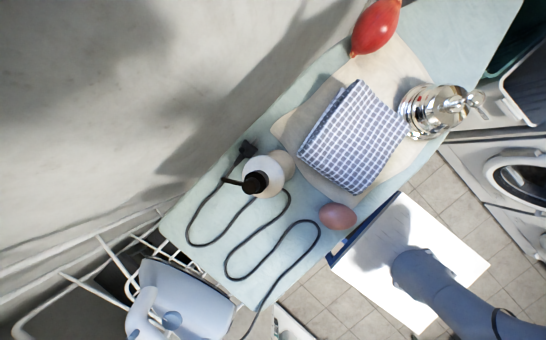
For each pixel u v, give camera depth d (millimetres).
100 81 241
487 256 1343
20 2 147
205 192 375
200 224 384
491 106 794
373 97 293
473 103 258
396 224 572
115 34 212
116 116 305
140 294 334
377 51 342
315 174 371
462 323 382
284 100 353
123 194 551
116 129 328
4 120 198
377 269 591
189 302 363
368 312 1396
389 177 371
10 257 388
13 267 329
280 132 359
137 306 313
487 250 1337
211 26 305
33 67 182
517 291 1382
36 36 167
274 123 357
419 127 326
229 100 587
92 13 183
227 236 388
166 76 317
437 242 581
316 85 350
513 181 968
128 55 242
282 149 365
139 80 284
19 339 558
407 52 342
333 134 292
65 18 172
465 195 1282
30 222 350
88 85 234
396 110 351
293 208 381
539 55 862
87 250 696
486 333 348
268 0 358
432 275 485
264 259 389
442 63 346
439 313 435
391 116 298
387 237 578
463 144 1025
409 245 582
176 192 1019
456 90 291
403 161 367
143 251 1275
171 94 363
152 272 376
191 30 283
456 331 395
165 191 848
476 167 1076
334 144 298
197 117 517
